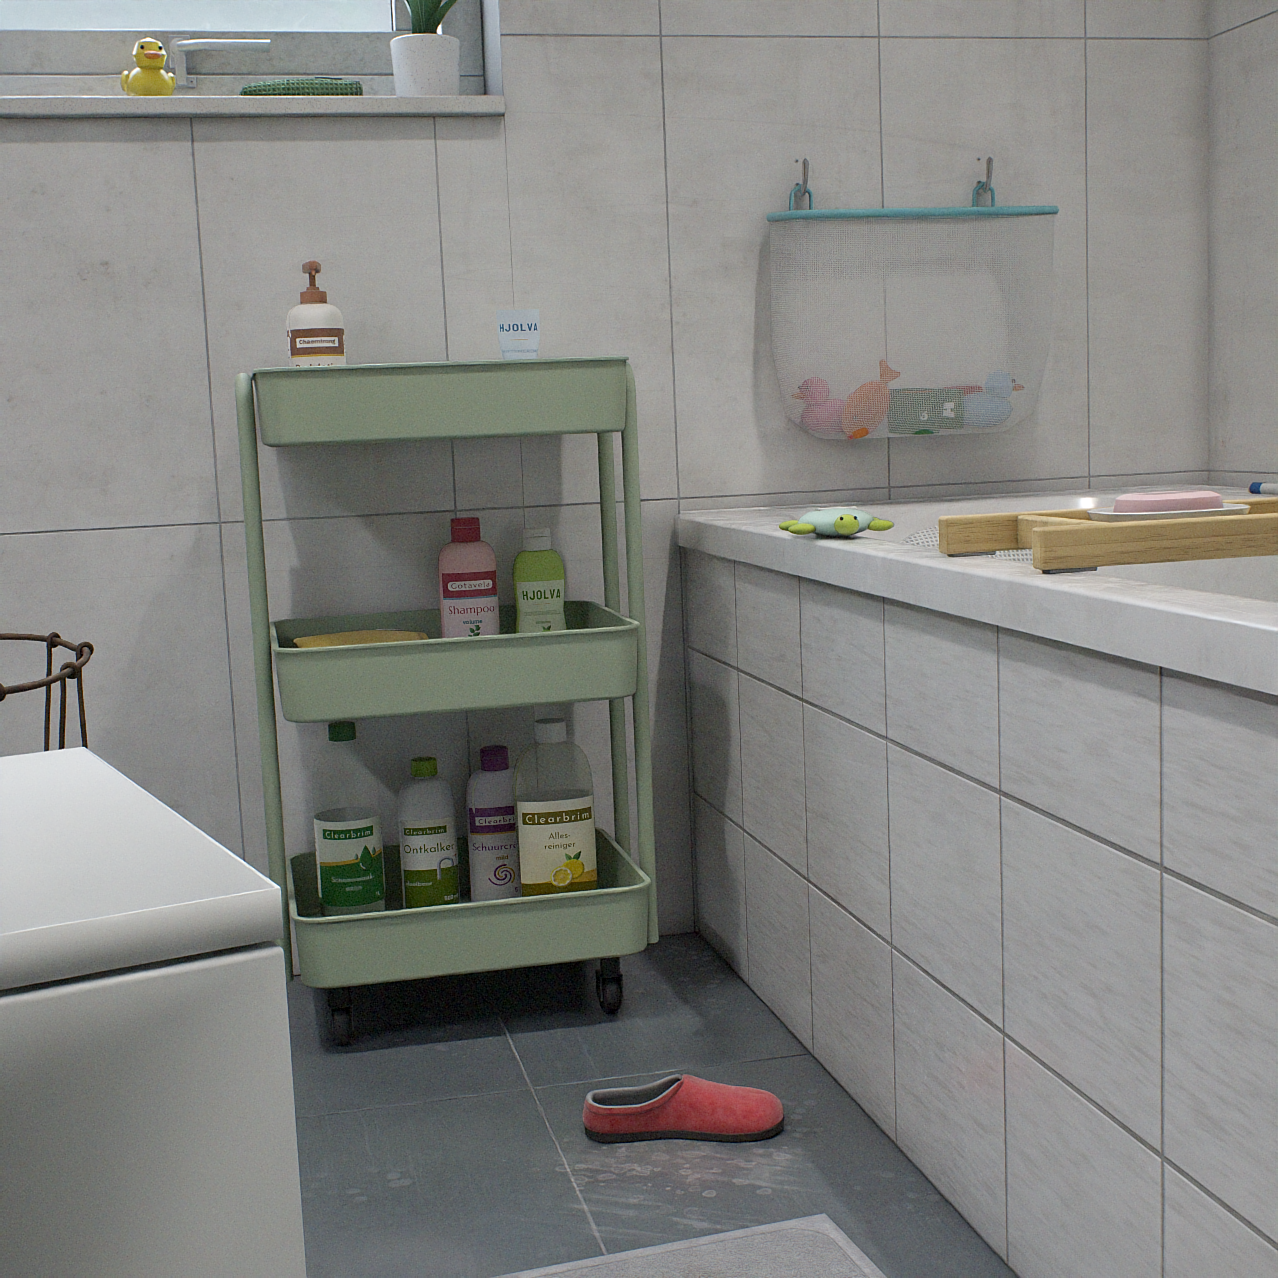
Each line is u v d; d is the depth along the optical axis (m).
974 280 2.232
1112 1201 1.244
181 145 2.135
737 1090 1.732
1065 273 2.410
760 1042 1.971
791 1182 1.610
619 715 2.217
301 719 1.915
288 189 2.169
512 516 2.278
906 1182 1.600
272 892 0.645
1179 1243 1.154
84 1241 0.623
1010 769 1.363
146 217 2.136
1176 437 2.476
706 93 2.271
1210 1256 1.116
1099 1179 1.262
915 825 1.571
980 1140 1.473
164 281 2.149
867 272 2.347
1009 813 1.371
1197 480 2.490
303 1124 1.793
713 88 2.272
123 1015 0.622
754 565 2.012
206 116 2.135
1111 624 1.158
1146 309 2.443
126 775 2.207
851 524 1.723
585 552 2.305
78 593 2.169
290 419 1.872
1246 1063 1.059
